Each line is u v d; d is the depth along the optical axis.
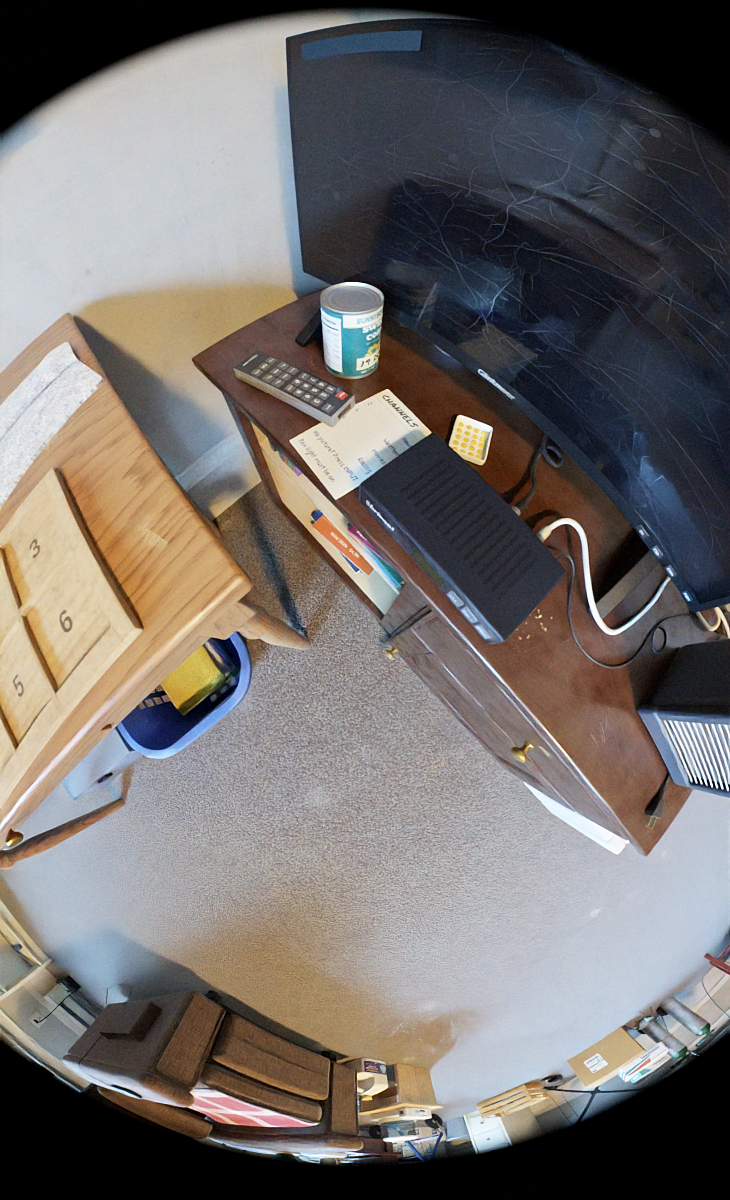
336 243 0.315
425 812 0.816
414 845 0.793
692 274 0.094
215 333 0.508
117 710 0.180
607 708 0.340
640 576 0.326
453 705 0.759
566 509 0.393
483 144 0.108
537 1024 0.530
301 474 0.695
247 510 0.986
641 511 0.296
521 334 0.267
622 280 0.146
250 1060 0.315
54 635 0.171
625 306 0.163
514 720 0.416
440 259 0.253
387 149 0.153
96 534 0.190
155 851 0.754
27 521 0.188
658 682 0.341
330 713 0.872
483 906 0.740
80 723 0.164
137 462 0.202
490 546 0.333
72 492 0.197
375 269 0.320
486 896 0.749
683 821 0.772
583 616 0.364
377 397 0.418
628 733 0.333
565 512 0.392
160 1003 0.454
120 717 0.282
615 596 0.343
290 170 0.275
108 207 0.177
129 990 0.542
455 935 0.713
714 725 0.222
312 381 0.397
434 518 0.338
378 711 0.876
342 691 0.885
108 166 0.115
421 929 0.722
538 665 0.351
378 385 0.424
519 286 0.223
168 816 0.786
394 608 0.644
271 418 0.409
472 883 0.762
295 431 0.405
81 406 0.215
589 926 0.689
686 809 0.783
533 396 0.316
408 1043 0.542
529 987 0.621
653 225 0.086
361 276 0.345
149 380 0.491
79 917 0.634
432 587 0.367
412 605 0.525
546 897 0.738
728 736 0.197
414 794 0.828
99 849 0.733
